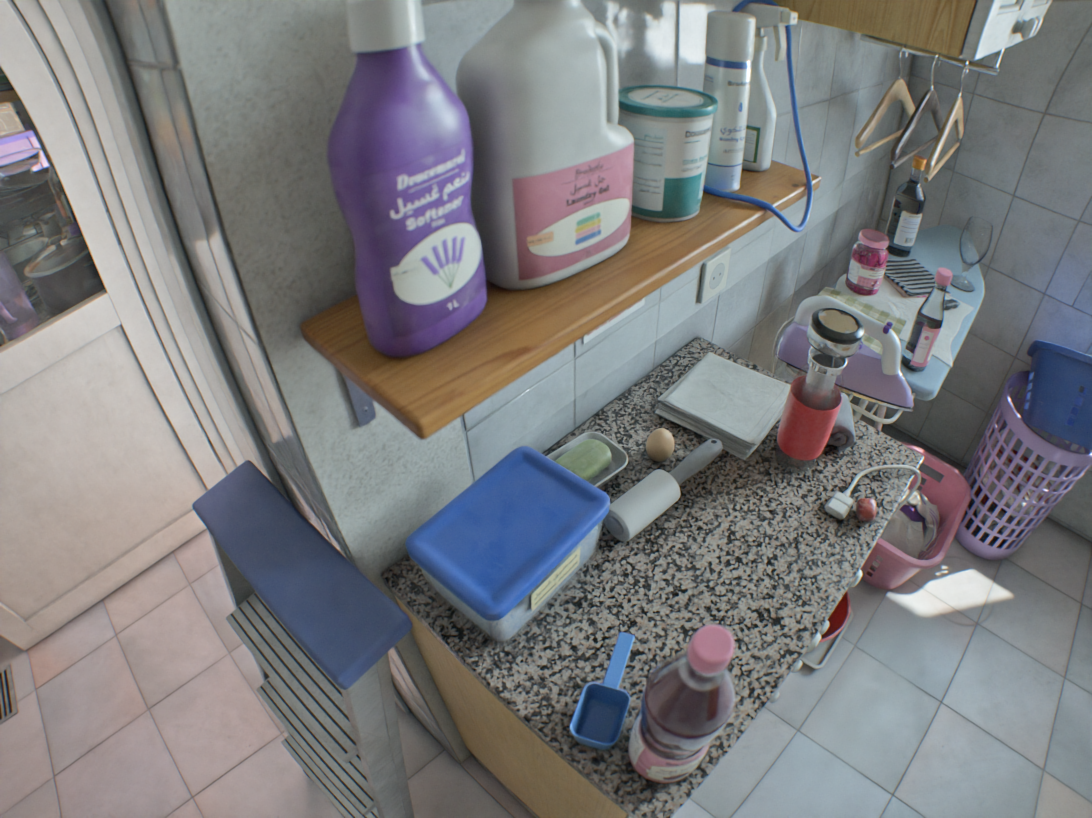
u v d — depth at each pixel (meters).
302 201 0.475
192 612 1.667
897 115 1.532
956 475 1.665
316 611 0.670
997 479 1.584
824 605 0.716
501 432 0.839
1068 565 1.619
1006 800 1.150
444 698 1.071
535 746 0.719
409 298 0.443
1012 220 1.463
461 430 0.773
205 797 1.243
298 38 0.397
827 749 1.320
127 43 0.418
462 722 1.092
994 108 1.344
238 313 0.515
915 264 1.384
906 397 1.012
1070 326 1.461
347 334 0.508
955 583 1.637
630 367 1.016
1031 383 1.397
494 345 0.488
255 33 0.371
